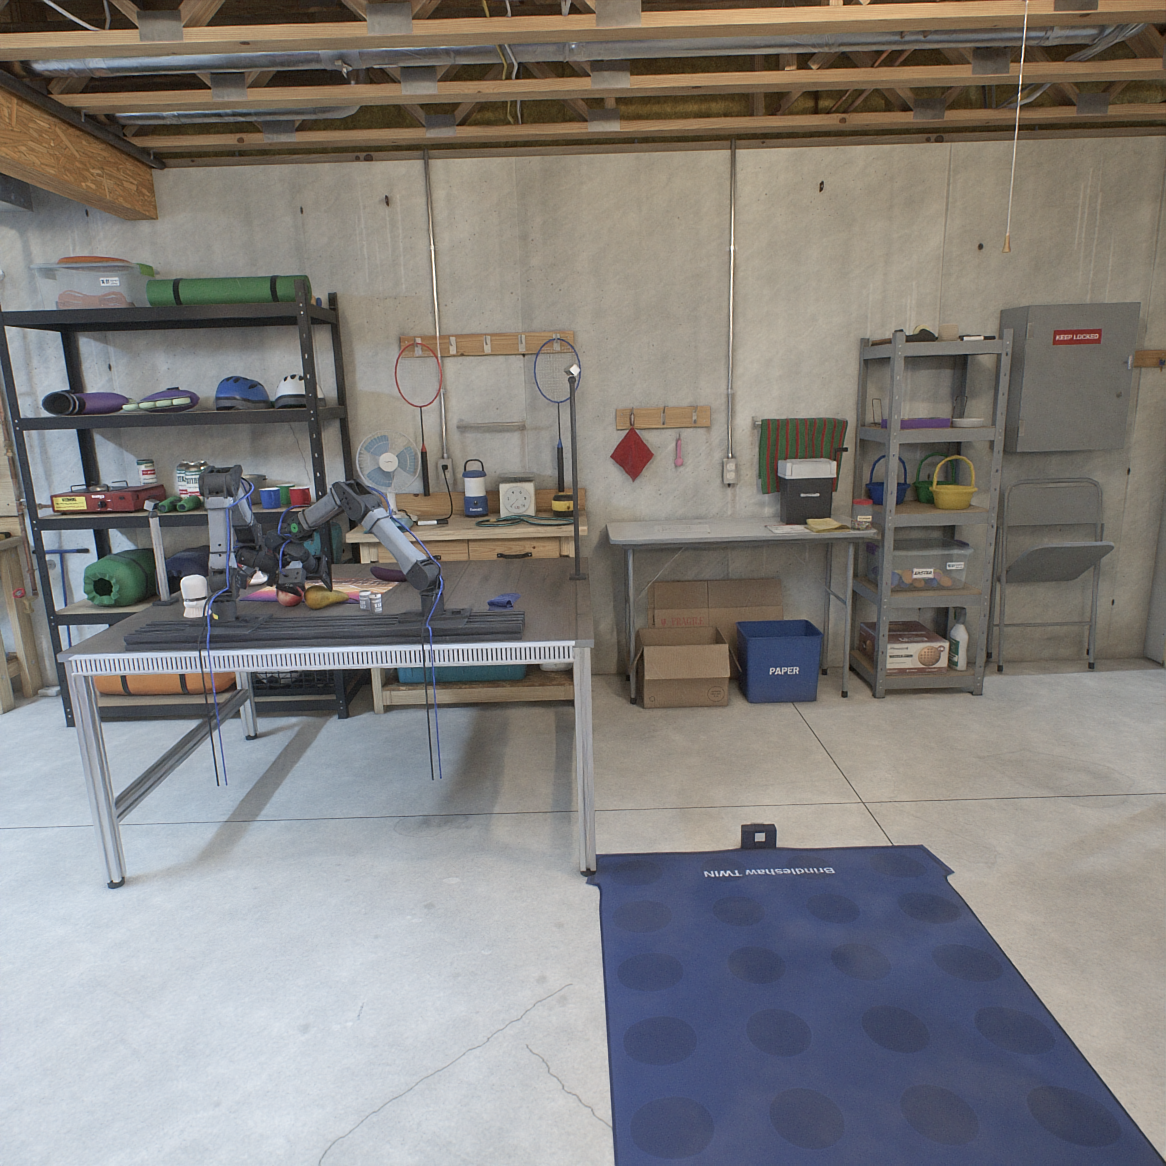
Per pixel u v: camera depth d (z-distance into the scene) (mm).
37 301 3590
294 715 3585
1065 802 2659
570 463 3757
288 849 2528
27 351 3637
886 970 1901
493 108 3460
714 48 2586
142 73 2625
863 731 3240
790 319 3619
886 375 3674
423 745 3240
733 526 3582
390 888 2313
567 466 3760
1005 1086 1586
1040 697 3523
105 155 3125
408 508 3782
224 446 3734
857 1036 1708
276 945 2088
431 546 3385
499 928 2126
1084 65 2806
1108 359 3436
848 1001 1806
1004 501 3708
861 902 2158
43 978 1995
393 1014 1844
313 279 3574
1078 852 2381
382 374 3665
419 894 2281
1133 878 2251
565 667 3678
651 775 2932
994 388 3685
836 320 3620
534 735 3300
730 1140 1490
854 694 3622
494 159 3468
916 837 2484
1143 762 2912
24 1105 1635
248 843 2569
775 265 3568
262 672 3574
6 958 2071
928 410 3710
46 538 3827
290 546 2398
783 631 3723
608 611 3916
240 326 3601
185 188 3489
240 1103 1624
